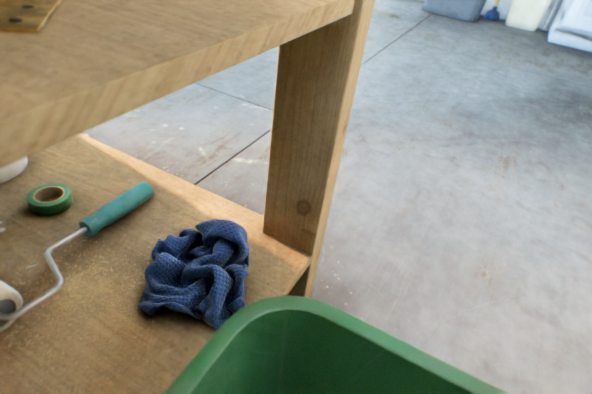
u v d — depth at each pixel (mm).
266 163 1078
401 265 837
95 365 437
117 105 175
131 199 617
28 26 199
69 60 177
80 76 166
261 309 207
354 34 411
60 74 165
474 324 740
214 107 1297
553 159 1289
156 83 191
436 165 1173
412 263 845
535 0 2590
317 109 475
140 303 489
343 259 831
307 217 570
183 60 201
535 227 994
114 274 535
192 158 1055
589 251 945
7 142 139
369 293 768
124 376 431
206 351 185
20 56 174
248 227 637
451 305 768
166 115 1219
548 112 1600
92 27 214
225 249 535
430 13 2780
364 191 1029
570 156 1320
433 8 2765
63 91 154
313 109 477
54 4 231
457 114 1480
